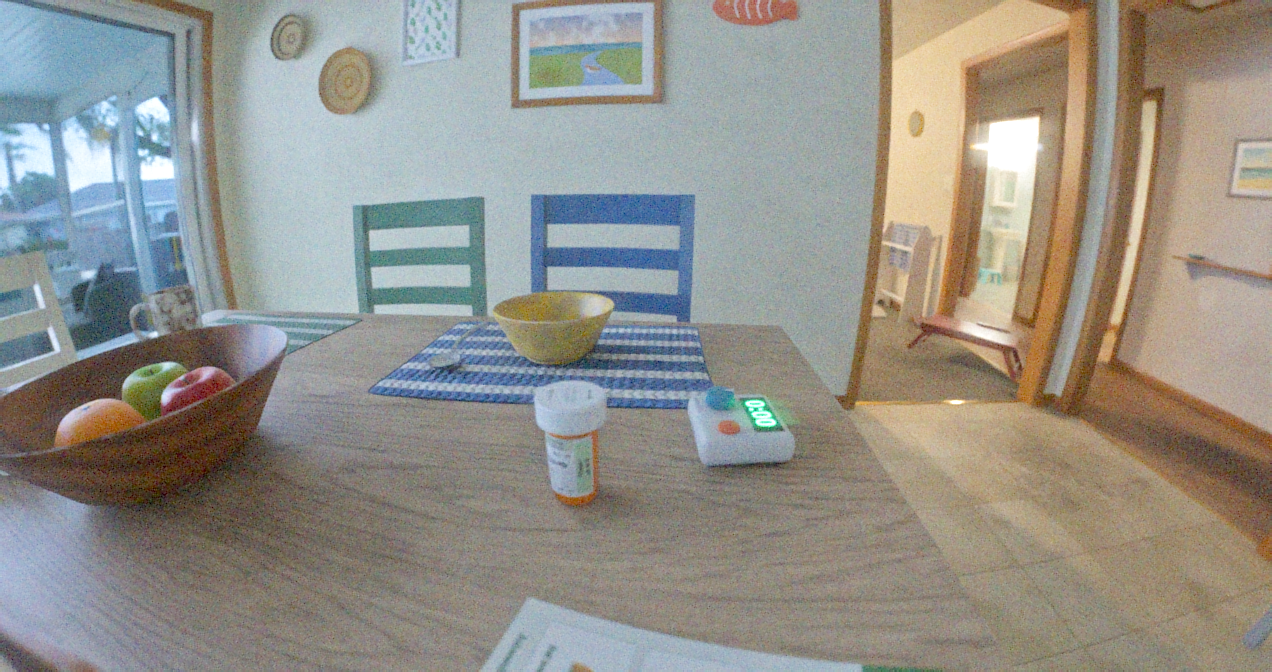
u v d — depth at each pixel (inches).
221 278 72.71
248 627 6.13
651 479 12.27
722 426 12.89
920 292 127.49
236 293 76.81
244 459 11.47
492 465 12.67
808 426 15.03
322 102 64.80
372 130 67.82
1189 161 63.94
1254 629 18.78
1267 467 40.48
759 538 9.87
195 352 13.98
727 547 9.63
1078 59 53.99
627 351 22.07
